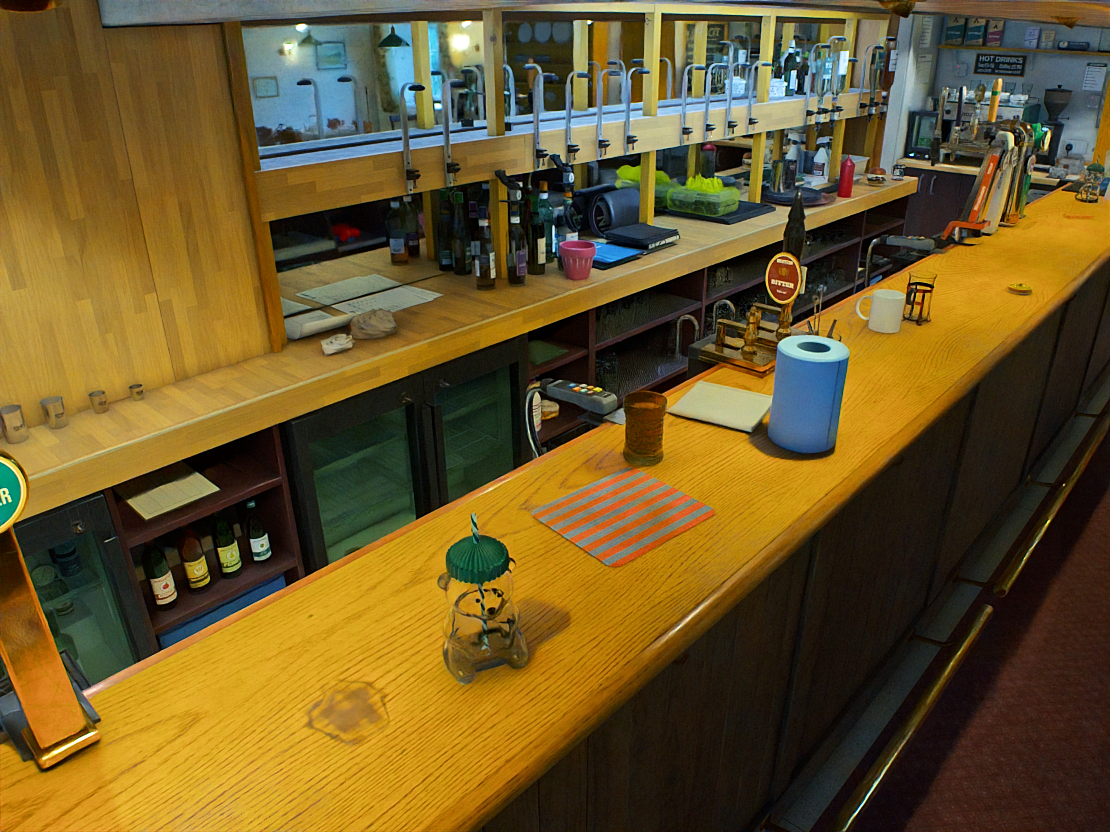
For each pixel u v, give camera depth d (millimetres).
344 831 807
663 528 1295
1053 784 2124
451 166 2720
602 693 982
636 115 3532
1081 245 2963
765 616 1558
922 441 2023
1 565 777
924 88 6277
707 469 1469
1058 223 3298
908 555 2267
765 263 4287
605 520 1317
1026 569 2995
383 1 1158
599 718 966
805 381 1457
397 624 1096
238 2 1414
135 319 2111
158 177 2046
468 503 1372
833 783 2155
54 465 1818
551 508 1351
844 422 1635
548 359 3088
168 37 1959
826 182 4987
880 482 1857
